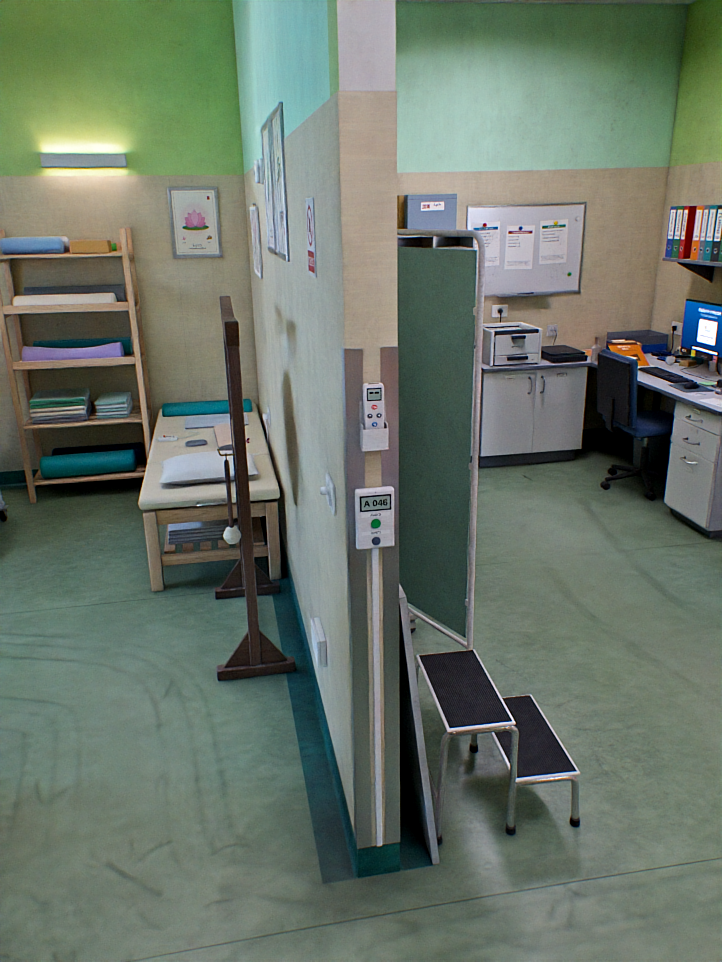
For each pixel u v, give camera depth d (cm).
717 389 447.7
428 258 267.0
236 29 465.2
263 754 273.2
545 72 528.0
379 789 212.6
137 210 509.0
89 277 516.6
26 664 331.6
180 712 297.1
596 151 551.0
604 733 280.5
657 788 254.2
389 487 184.2
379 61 155.7
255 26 334.6
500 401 546.5
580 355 549.3
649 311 596.7
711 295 526.7
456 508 282.1
